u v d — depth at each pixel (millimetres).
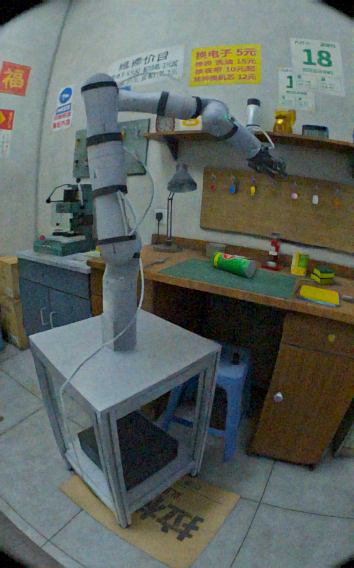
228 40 1141
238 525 785
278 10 935
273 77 1127
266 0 930
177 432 1305
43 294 1554
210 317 1647
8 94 1486
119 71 1484
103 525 747
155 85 1417
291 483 972
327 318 848
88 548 630
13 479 844
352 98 981
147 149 1563
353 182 1125
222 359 1184
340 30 836
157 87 1417
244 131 698
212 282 1009
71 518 746
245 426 1359
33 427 1181
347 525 684
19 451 1007
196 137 1341
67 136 1809
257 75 1157
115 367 688
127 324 750
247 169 1350
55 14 1404
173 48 1288
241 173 1354
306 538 676
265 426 1055
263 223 1376
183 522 799
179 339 857
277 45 1042
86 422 1297
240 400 1086
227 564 610
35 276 1552
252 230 1411
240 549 672
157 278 1080
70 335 818
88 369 665
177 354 774
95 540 672
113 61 1477
